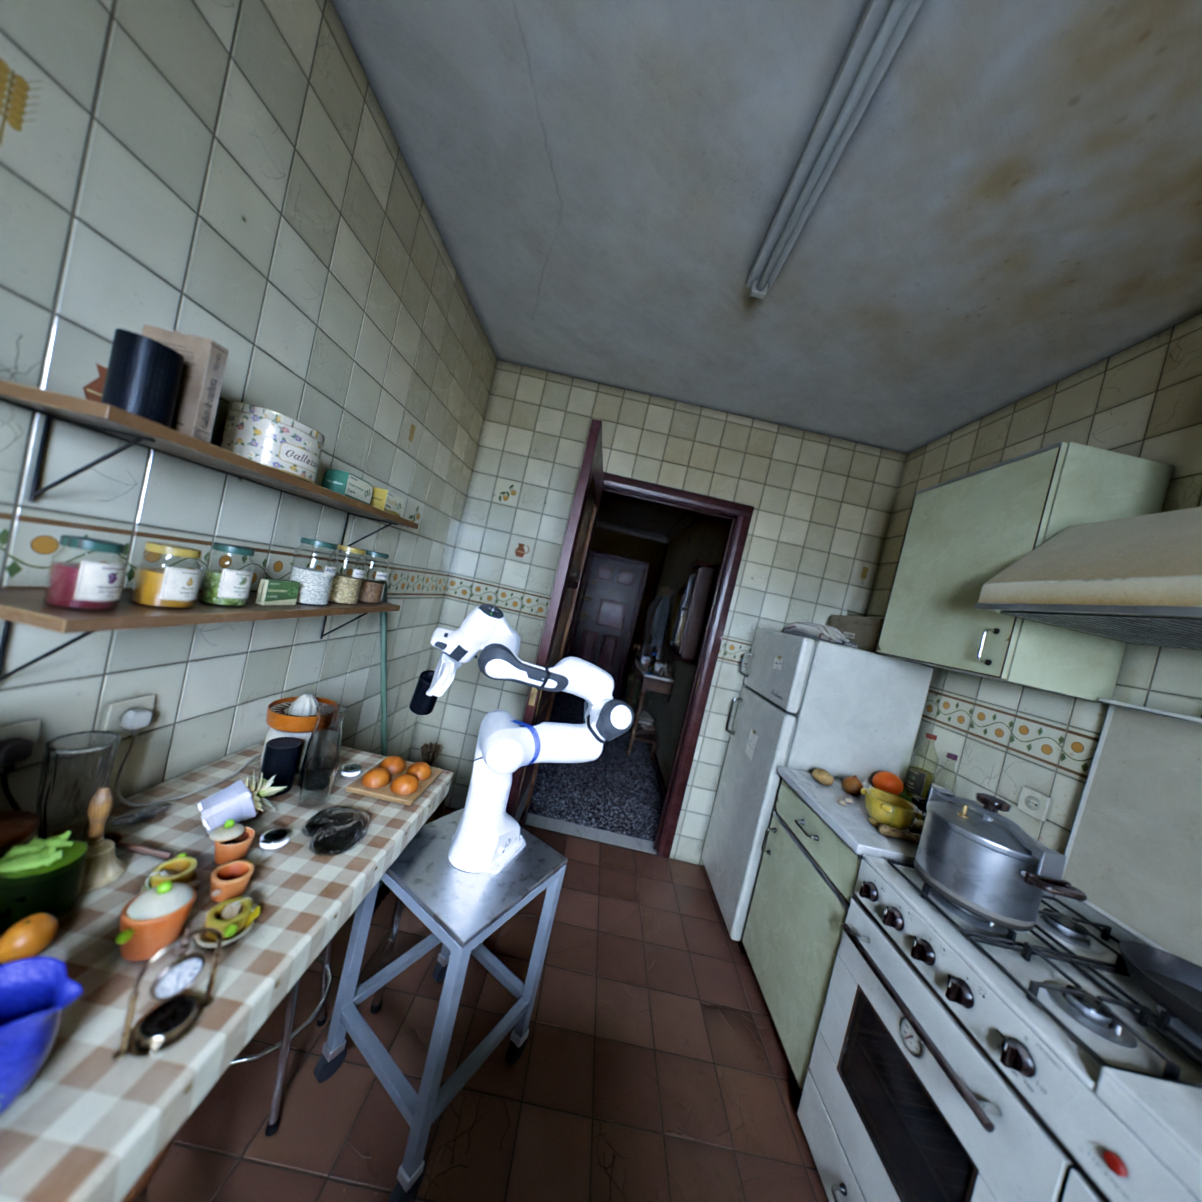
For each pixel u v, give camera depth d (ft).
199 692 3.104
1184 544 2.549
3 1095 1.245
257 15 2.464
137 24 1.982
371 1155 3.004
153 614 2.102
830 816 4.156
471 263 5.091
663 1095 3.791
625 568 21.108
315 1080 3.343
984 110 2.684
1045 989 2.472
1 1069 1.228
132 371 1.876
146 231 2.190
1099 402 4.313
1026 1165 2.086
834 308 4.515
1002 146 2.842
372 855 2.734
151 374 1.917
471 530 7.324
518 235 4.511
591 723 3.811
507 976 3.913
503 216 4.315
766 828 5.527
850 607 7.322
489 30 2.852
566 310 5.553
